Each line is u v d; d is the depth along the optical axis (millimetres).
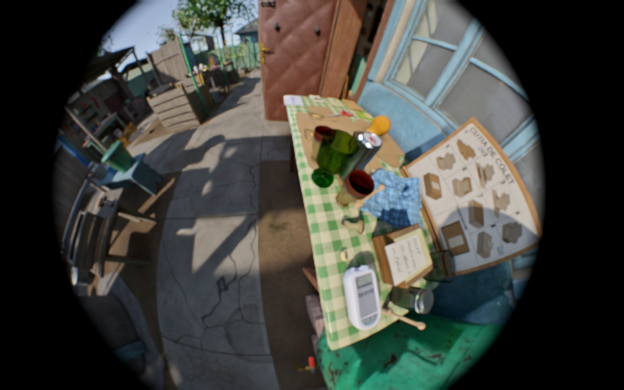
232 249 837
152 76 2188
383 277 204
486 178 126
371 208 295
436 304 244
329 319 168
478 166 148
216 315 563
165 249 717
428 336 100
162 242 738
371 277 188
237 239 881
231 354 412
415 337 122
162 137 1467
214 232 880
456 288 188
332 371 170
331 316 171
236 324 557
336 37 750
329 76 1179
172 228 823
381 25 279
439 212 259
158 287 535
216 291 658
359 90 690
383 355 128
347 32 685
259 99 2265
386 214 285
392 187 324
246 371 343
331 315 172
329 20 575
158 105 1048
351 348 211
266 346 496
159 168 1131
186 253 750
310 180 327
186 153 1294
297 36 754
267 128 1664
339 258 232
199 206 972
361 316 149
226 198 1047
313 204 291
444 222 239
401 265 162
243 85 2908
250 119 1775
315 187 317
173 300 526
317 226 264
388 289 198
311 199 298
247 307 639
